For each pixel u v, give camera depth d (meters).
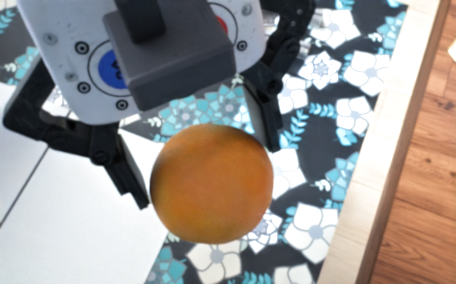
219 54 0.132
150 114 0.631
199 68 0.133
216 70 0.137
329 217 0.561
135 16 0.126
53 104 0.642
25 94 0.193
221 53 0.132
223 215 0.225
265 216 0.565
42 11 0.161
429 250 1.320
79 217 0.574
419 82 1.538
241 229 0.236
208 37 0.134
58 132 0.207
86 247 0.558
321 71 0.645
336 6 0.689
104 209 0.576
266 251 0.548
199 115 0.626
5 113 0.195
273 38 0.230
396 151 1.444
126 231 0.563
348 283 1.294
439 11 1.650
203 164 0.223
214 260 0.547
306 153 0.596
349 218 1.369
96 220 0.571
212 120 0.622
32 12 0.161
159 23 0.131
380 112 1.505
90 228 0.567
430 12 1.655
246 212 0.230
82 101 0.188
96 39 0.172
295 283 0.532
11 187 0.594
